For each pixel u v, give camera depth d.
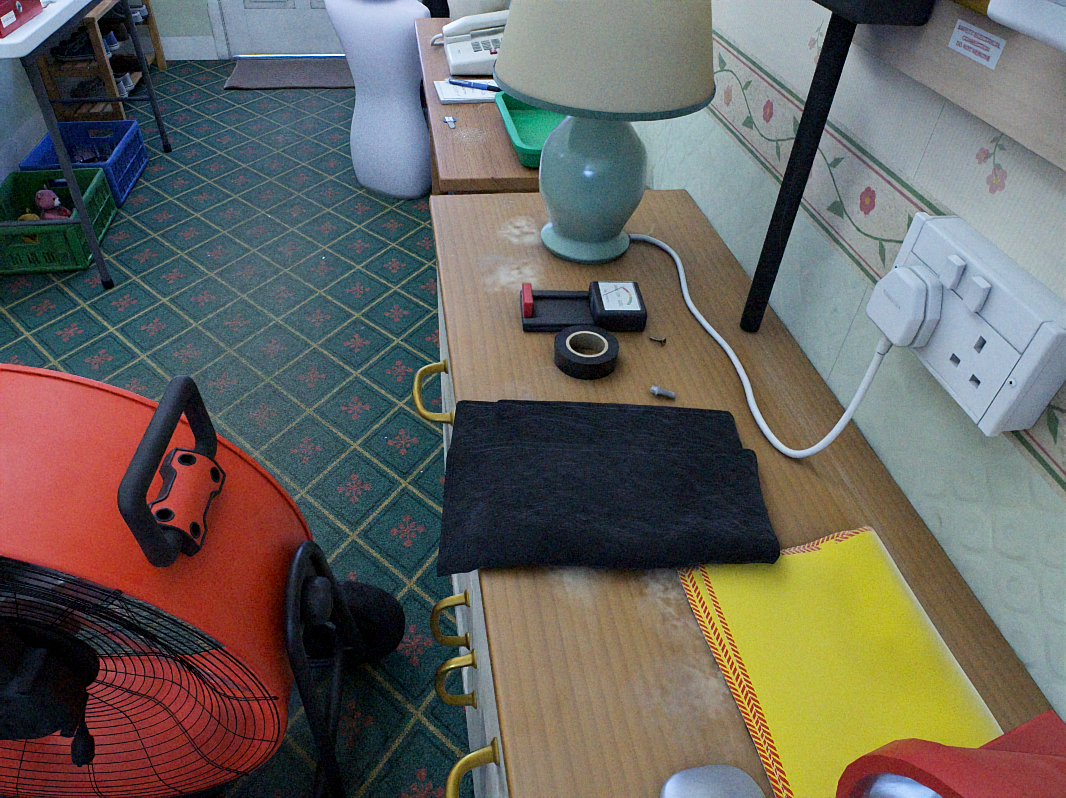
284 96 3.410
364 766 1.165
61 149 1.870
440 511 1.575
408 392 1.863
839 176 0.647
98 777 1.027
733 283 0.815
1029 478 0.464
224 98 3.356
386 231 2.482
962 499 0.525
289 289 2.186
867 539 0.518
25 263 2.149
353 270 2.285
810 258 0.706
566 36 0.629
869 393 0.628
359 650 1.183
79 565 0.636
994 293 0.439
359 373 1.909
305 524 0.949
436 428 1.769
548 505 0.533
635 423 0.618
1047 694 0.458
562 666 0.457
